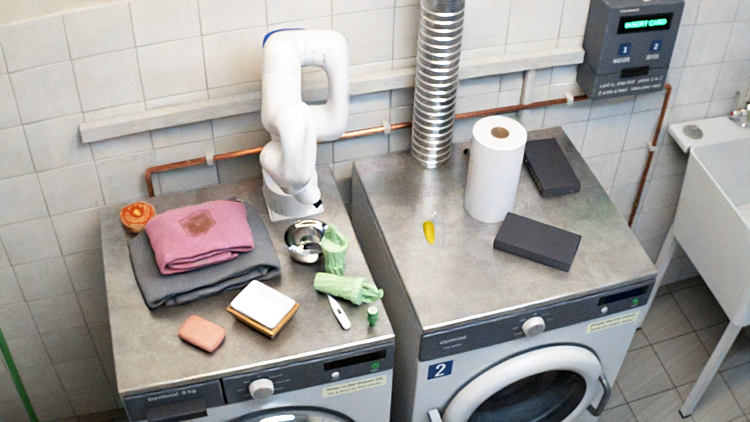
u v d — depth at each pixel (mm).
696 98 2545
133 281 1918
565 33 2216
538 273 1973
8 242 2144
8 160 1969
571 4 2152
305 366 1817
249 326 1841
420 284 1941
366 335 1835
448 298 1914
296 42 1744
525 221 2050
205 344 1773
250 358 1782
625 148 2608
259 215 2081
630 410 2832
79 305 2390
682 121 2600
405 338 2024
